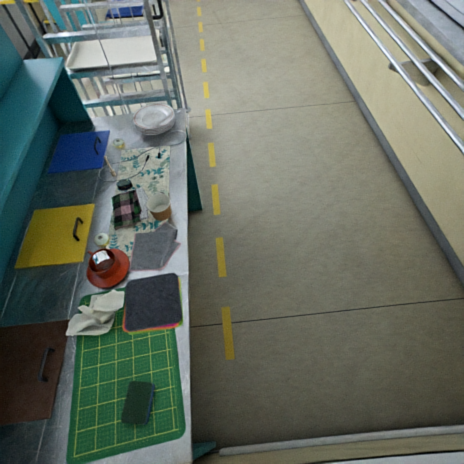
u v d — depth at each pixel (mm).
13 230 1125
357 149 2530
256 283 1896
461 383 1537
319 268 1932
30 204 1234
